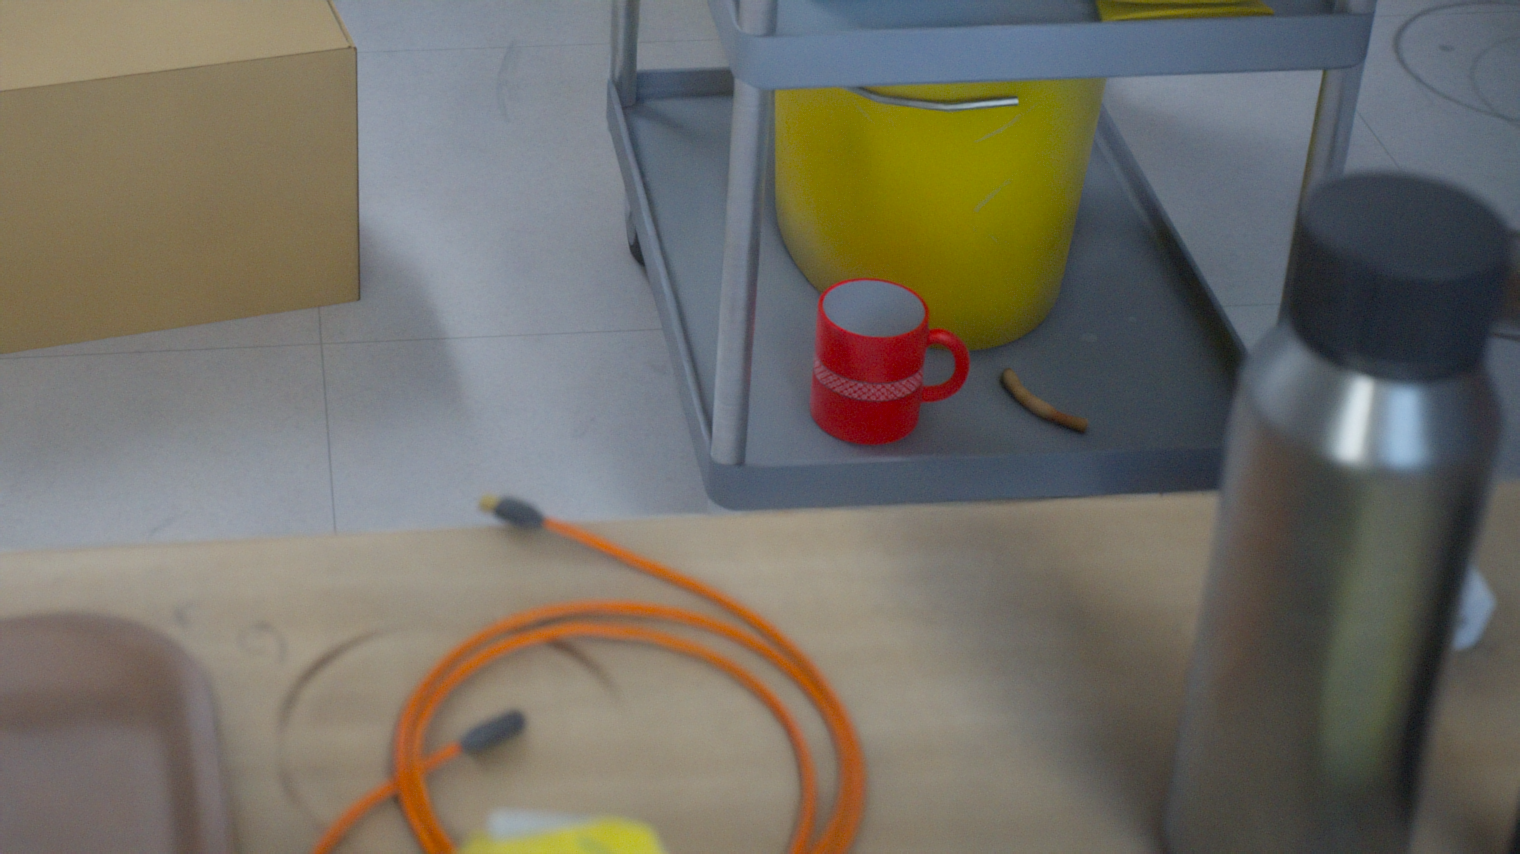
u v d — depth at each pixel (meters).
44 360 2.374
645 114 2.446
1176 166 2.674
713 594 0.969
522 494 2.220
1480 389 0.763
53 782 0.886
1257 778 0.817
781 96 2.206
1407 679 0.791
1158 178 2.654
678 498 2.218
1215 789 0.831
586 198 2.611
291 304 2.437
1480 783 0.900
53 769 0.891
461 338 2.408
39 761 0.894
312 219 2.401
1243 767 0.819
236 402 2.324
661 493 2.224
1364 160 2.688
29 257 2.341
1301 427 0.763
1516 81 2.826
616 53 2.433
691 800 0.887
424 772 0.892
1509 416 2.331
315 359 2.379
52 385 2.343
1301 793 0.811
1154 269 2.239
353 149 2.378
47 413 2.308
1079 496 2.228
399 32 2.892
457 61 2.839
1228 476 0.798
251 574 0.980
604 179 2.641
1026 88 1.994
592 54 2.855
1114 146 2.383
